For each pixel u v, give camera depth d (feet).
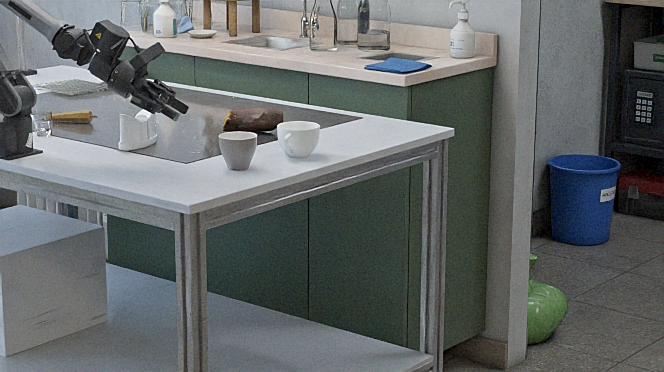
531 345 13.830
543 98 17.178
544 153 17.423
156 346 11.658
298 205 12.743
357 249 12.383
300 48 12.953
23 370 11.132
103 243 12.069
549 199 17.716
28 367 11.195
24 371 11.112
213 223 9.067
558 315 13.886
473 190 12.727
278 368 11.192
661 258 16.655
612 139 18.330
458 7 12.776
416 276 12.233
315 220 12.643
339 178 10.121
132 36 13.664
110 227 14.547
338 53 12.672
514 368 13.238
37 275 11.535
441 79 12.027
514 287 13.081
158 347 11.636
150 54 9.665
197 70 13.249
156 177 9.511
